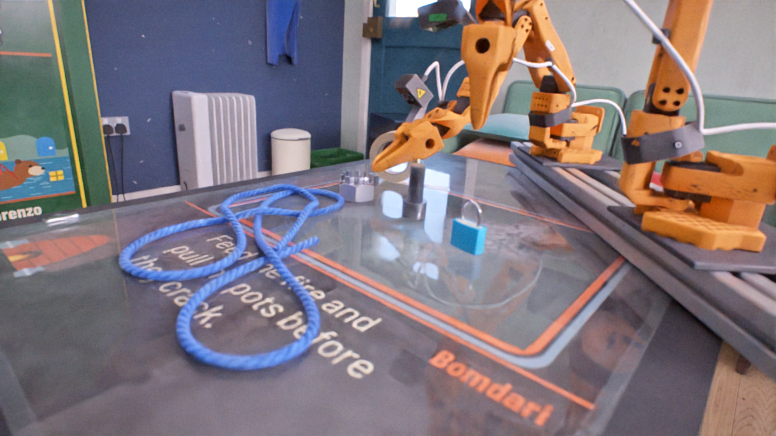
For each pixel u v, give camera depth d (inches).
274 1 101.35
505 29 16.22
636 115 15.57
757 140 61.13
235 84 102.88
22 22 52.34
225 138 93.94
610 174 26.19
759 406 47.27
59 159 58.68
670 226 15.23
